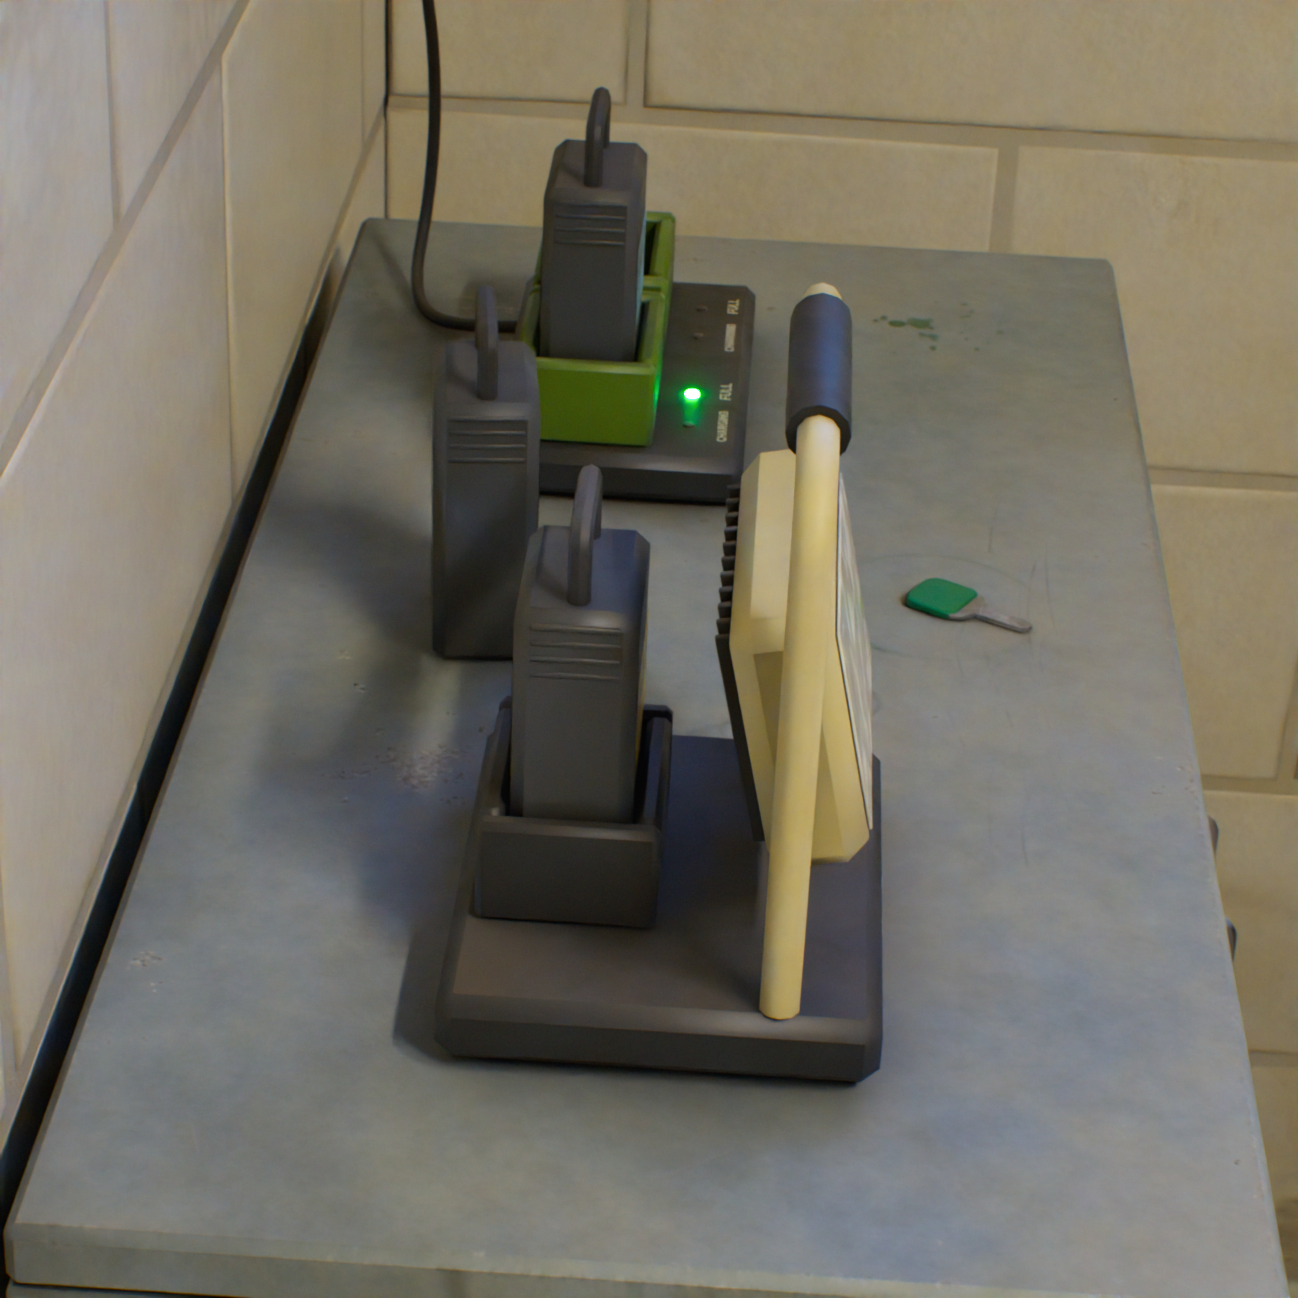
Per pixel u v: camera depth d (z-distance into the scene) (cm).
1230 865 222.5
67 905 118.3
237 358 148.5
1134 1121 110.1
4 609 105.6
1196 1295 102.4
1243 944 225.6
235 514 152.0
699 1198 105.7
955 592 141.5
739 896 115.7
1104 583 143.7
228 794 125.9
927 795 127.7
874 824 120.8
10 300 103.6
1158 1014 115.5
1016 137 197.8
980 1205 105.9
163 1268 103.4
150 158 125.1
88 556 118.3
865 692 114.1
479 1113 109.1
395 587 140.9
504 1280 102.9
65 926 118.2
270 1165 106.3
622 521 147.1
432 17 162.9
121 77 118.7
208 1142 107.2
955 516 148.8
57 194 109.4
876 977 112.3
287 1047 111.9
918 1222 105.0
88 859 121.6
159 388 130.1
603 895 112.8
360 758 128.5
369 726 130.7
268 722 130.6
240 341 149.0
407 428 154.6
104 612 121.8
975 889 122.1
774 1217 105.0
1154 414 206.2
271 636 136.7
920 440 155.6
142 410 126.8
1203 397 205.5
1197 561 211.1
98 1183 105.2
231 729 130.1
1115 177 198.7
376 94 193.7
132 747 129.0
